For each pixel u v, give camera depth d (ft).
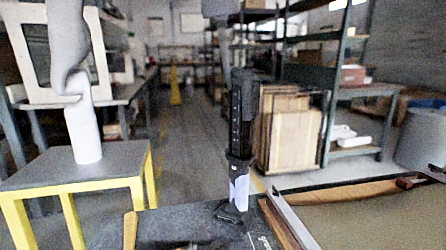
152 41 24.077
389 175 2.318
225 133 11.432
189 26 24.388
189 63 23.467
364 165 8.201
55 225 5.463
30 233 2.439
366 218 1.505
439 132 7.228
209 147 9.794
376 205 1.649
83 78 2.367
